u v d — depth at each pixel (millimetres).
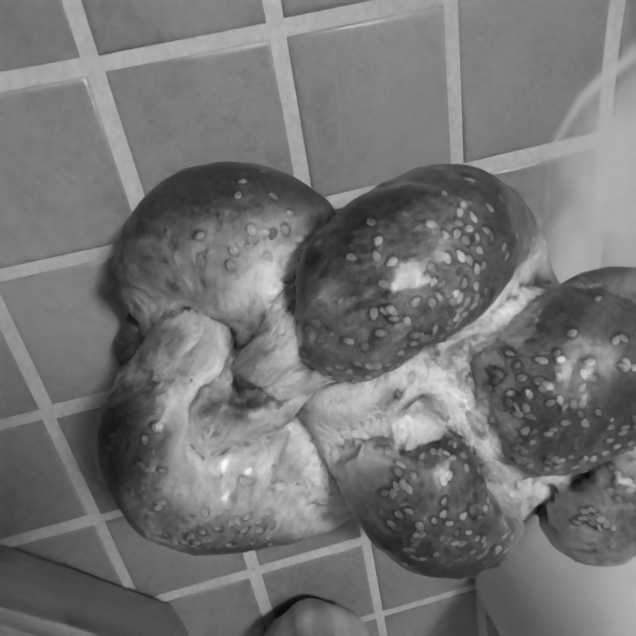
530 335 151
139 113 164
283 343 144
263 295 147
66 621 196
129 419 151
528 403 149
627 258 215
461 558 159
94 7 151
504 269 143
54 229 173
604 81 184
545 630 229
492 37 173
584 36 178
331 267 131
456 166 151
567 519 189
